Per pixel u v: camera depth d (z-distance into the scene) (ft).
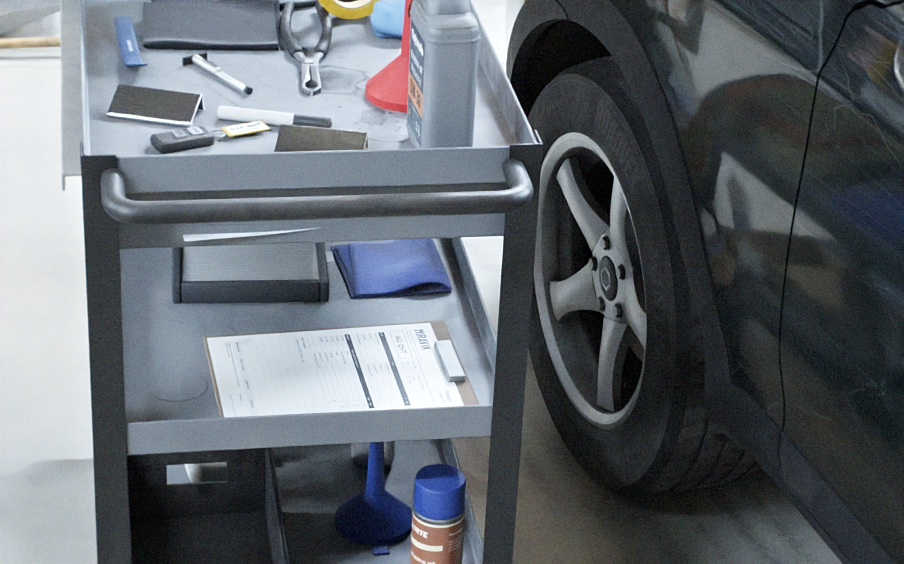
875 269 7.858
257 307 9.007
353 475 9.779
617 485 10.595
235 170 7.484
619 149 9.988
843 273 8.088
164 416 8.211
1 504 10.576
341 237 7.839
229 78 8.307
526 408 11.611
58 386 11.579
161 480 9.286
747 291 8.930
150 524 9.330
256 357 8.611
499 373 8.079
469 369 8.637
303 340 8.751
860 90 7.887
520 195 7.391
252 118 7.972
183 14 8.892
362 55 8.645
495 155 7.629
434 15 7.510
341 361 8.615
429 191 7.807
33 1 15.957
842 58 8.038
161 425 7.948
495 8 16.970
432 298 9.153
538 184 7.706
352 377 8.508
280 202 7.230
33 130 14.481
